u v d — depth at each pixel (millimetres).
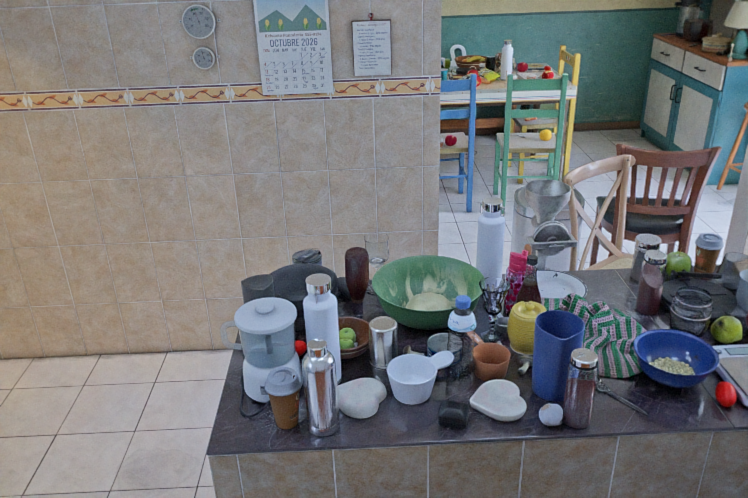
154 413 2814
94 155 2772
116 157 2778
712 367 1503
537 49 5837
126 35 2566
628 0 5682
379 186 2875
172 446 2634
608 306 1845
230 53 2609
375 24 2566
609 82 5987
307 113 2725
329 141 2780
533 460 1432
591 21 5748
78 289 3046
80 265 2993
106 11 2526
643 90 6029
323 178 2850
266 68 2631
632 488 1479
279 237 2967
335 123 2747
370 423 1451
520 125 4855
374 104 2717
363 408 1463
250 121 2731
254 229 2944
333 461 1416
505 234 4255
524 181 5069
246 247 2982
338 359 1546
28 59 2593
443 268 1903
